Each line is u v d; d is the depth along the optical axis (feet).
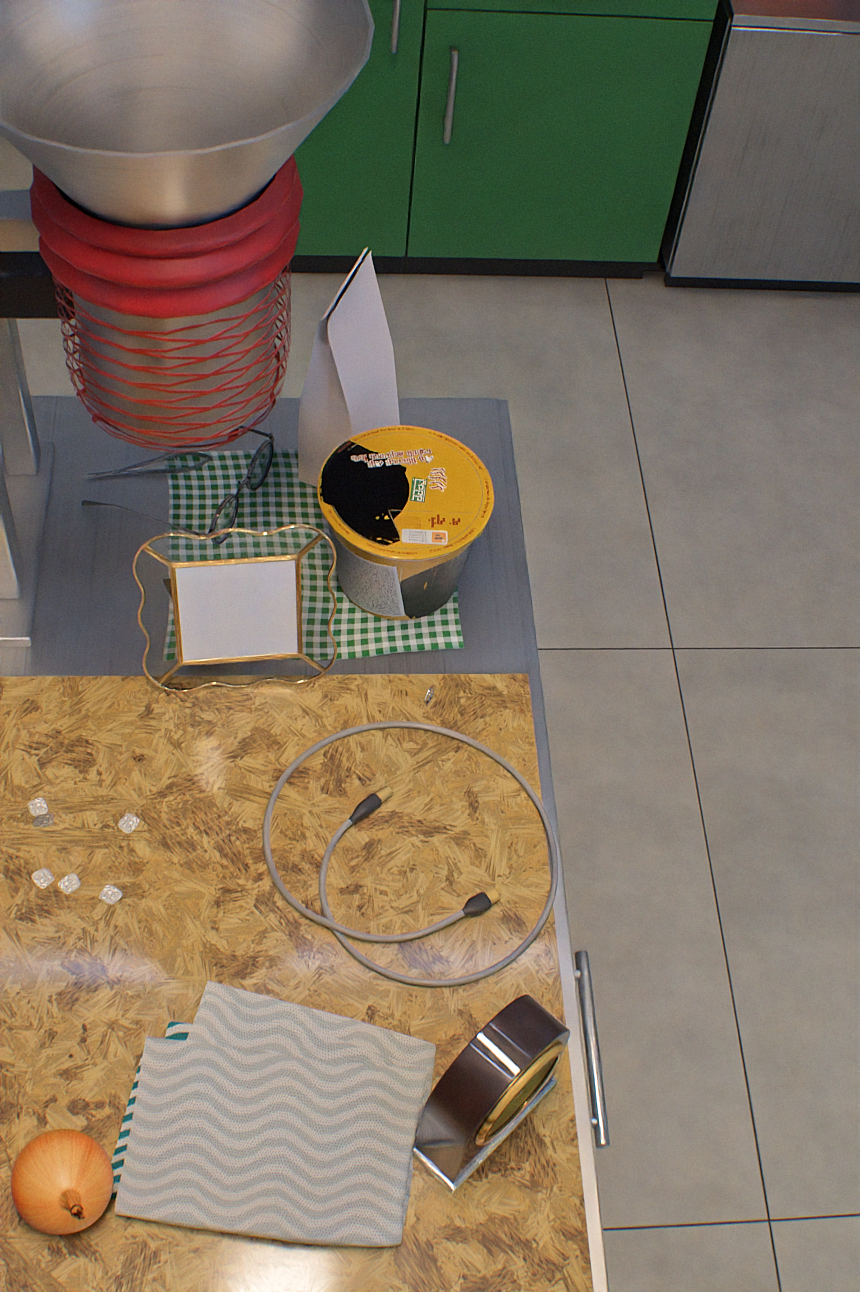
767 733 7.521
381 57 7.749
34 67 3.209
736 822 7.220
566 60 7.817
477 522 4.254
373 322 4.512
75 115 3.307
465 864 4.056
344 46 3.109
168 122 3.457
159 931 3.886
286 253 3.371
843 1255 6.084
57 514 4.650
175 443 3.665
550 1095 3.709
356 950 3.877
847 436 8.730
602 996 6.673
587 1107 3.708
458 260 9.181
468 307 9.119
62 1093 3.627
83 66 3.301
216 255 3.192
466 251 8.832
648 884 7.002
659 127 8.186
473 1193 3.559
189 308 3.258
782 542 8.235
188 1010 3.771
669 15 7.624
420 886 4.010
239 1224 3.426
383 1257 3.461
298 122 2.838
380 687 4.358
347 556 4.305
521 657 4.463
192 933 3.889
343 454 4.365
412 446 4.404
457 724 4.305
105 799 4.092
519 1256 3.482
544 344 8.982
